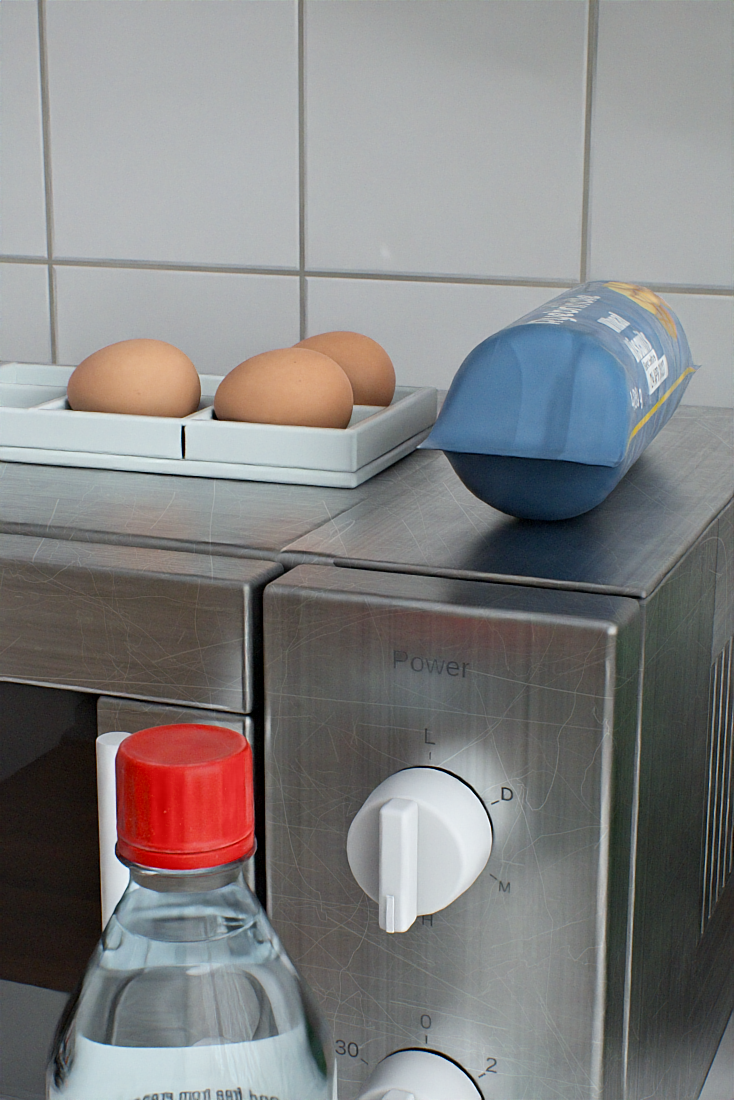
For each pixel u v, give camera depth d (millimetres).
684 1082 696
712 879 714
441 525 622
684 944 667
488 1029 565
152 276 1008
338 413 687
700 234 896
